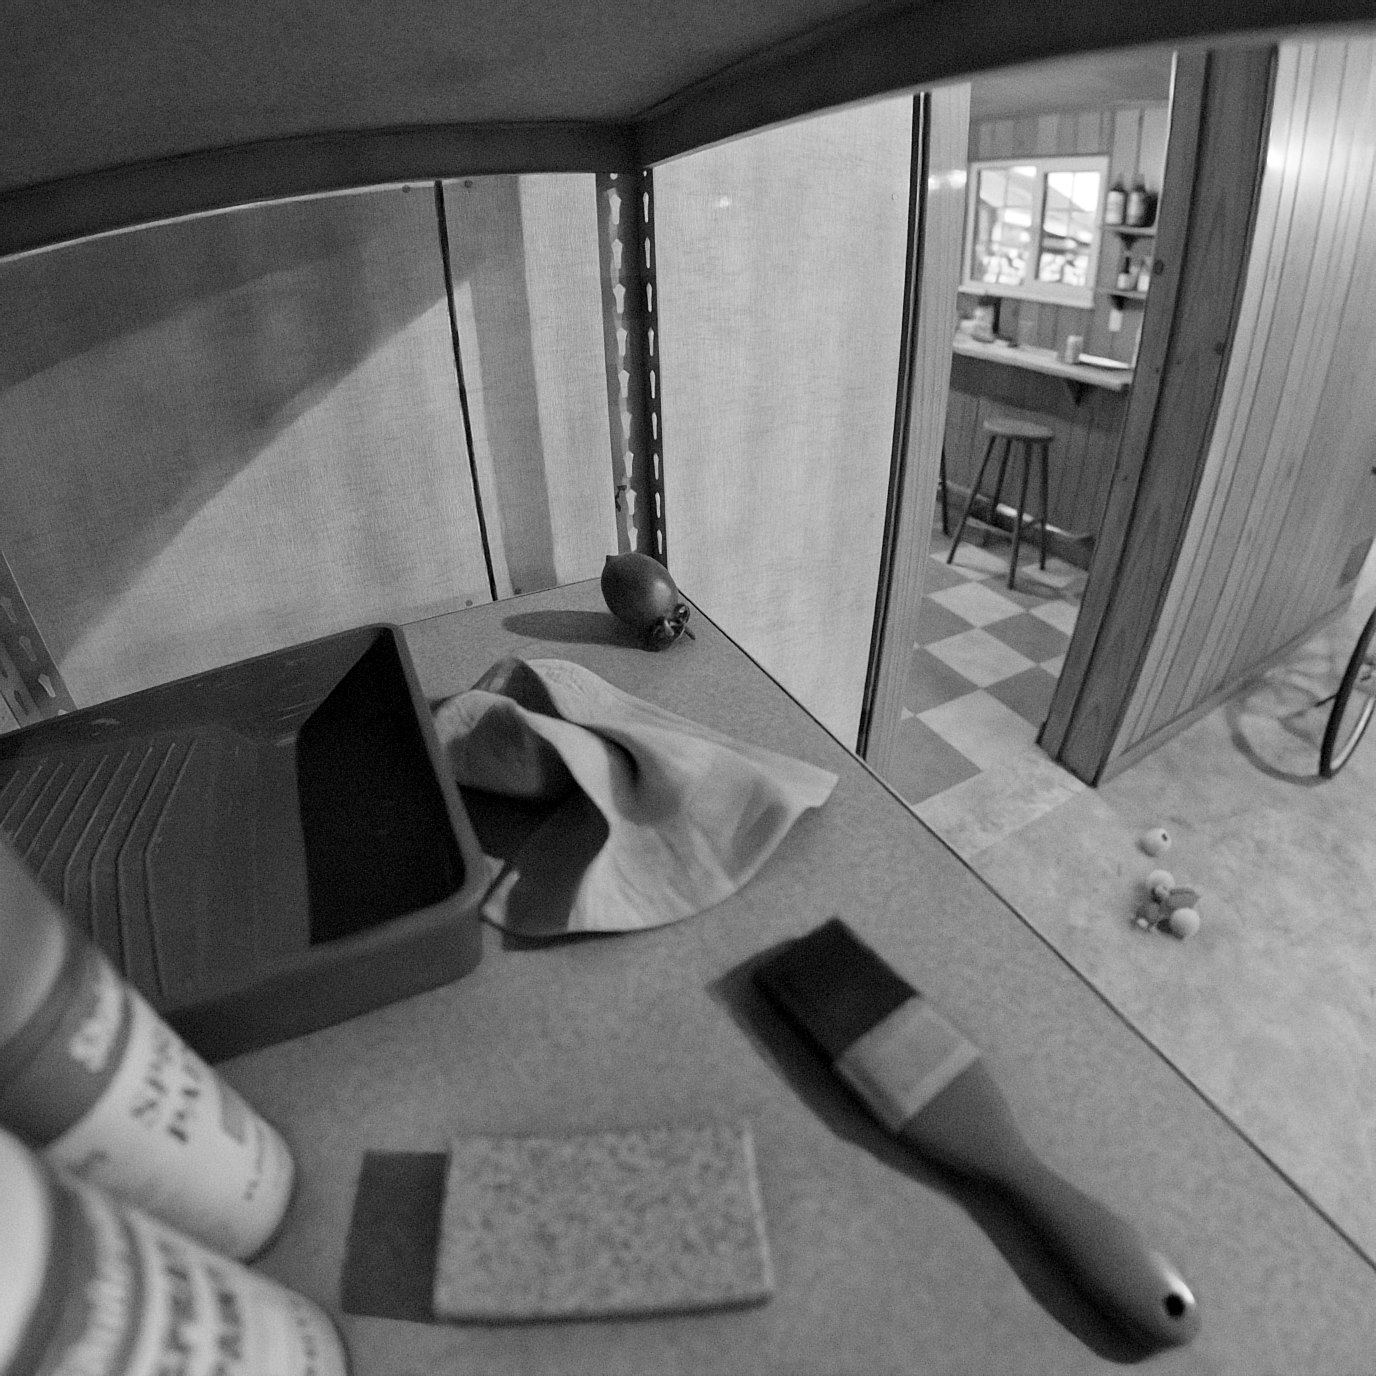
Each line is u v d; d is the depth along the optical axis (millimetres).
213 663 588
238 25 183
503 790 392
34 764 345
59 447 438
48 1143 114
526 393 615
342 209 465
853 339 743
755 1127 236
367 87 293
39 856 285
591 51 284
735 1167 199
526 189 522
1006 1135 212
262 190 381
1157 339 1243
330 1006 256
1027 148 3551
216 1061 239
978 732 1976
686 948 311
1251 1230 172
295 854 353
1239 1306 151
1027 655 2339
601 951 310
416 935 247
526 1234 178
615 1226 182
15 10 122
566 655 541
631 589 525
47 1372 64
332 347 516
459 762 393
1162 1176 197
